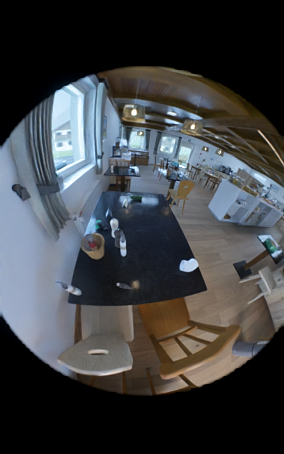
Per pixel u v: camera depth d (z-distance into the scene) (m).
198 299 1.097
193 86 0.589
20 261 0.311
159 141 5.143
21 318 0.204
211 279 1.310
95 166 1.482
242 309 0.952
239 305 1.003
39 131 0.227
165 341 0.413
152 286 0.511
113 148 2.243
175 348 0.682
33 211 0.417
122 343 0.369
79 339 0.620
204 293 1.156
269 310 0.831
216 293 1.156
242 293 1.137
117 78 0.632
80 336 0.646
